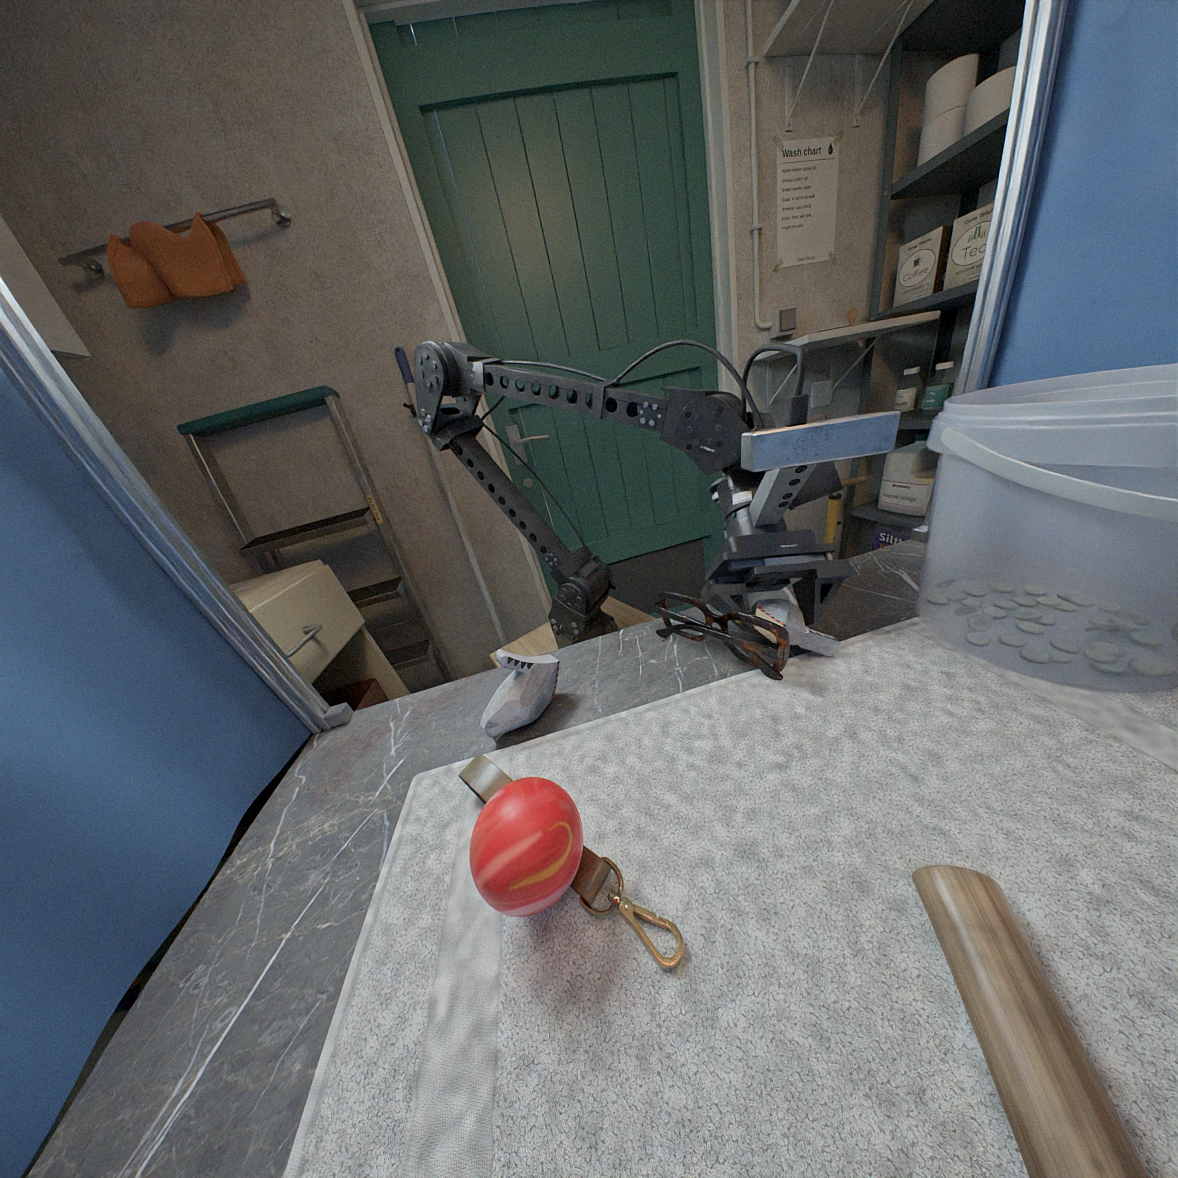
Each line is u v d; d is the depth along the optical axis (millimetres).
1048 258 272
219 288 690
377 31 648
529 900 136
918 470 1103
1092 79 215
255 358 802
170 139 608
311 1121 118
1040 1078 86
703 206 911
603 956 150
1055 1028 92
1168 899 120
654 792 214
